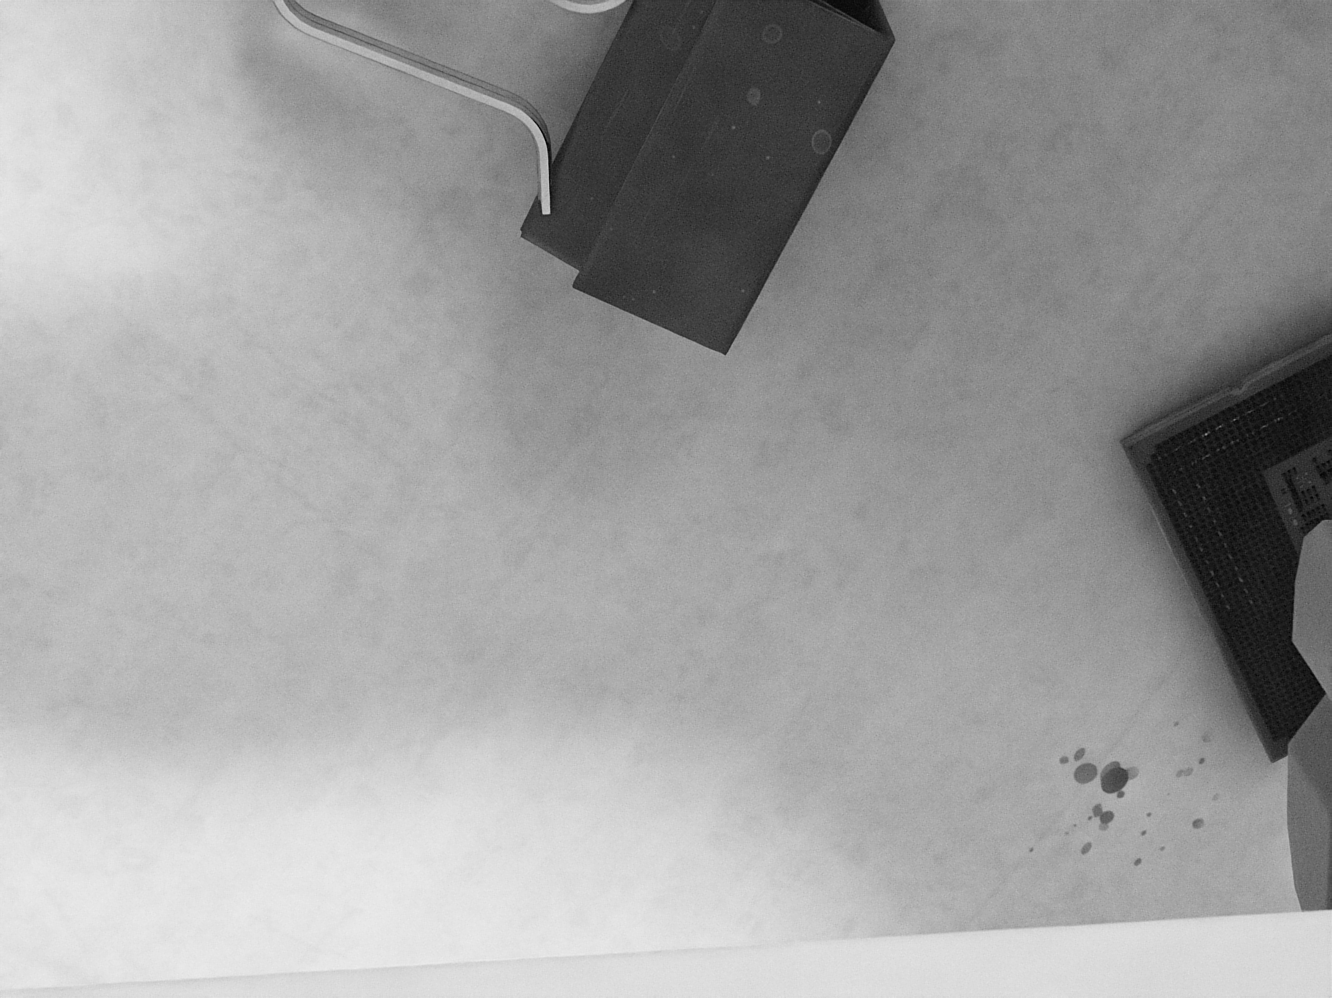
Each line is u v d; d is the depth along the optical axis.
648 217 0.244
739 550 0.281
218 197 0.254
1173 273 0.274
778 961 0.058
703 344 0.249
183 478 0.267
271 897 0.292
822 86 0.239
